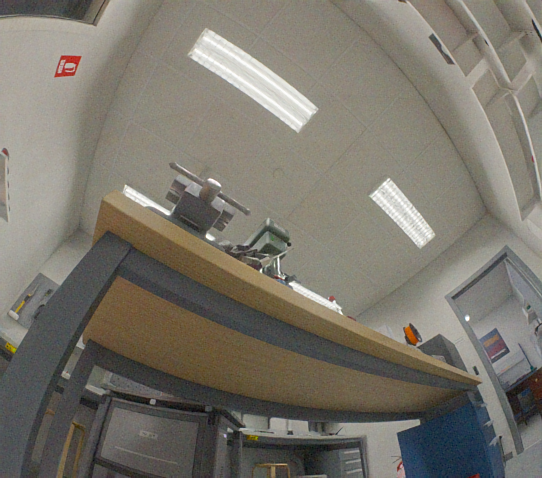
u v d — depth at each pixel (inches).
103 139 73.22
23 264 57.51
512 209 61.98
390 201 89.46
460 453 27.17
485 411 35.89
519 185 40.73
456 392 44.38
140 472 20.47
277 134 75.44
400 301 116.10
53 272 75.21
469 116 48.50
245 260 31.20
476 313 149.43
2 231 40.31
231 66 61.19
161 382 24.33
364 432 87.12
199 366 23.57
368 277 116.63
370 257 108.26
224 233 100.06
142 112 68.82
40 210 57.42
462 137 62.56
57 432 12.19
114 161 78.88
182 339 19.82
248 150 78.77
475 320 156.68
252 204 91.72
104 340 21.53
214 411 29.91
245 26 53.78
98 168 80.15
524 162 36.80
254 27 54.12
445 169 79.99
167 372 25.57
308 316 17.27
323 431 103.12
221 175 84.34
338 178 84.78
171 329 18.82
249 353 21.08
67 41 28.51
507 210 67.00
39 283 66.57
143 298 16.30
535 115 20.10
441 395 42.50
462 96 43.84
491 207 82.11
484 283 125.85
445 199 88.36
